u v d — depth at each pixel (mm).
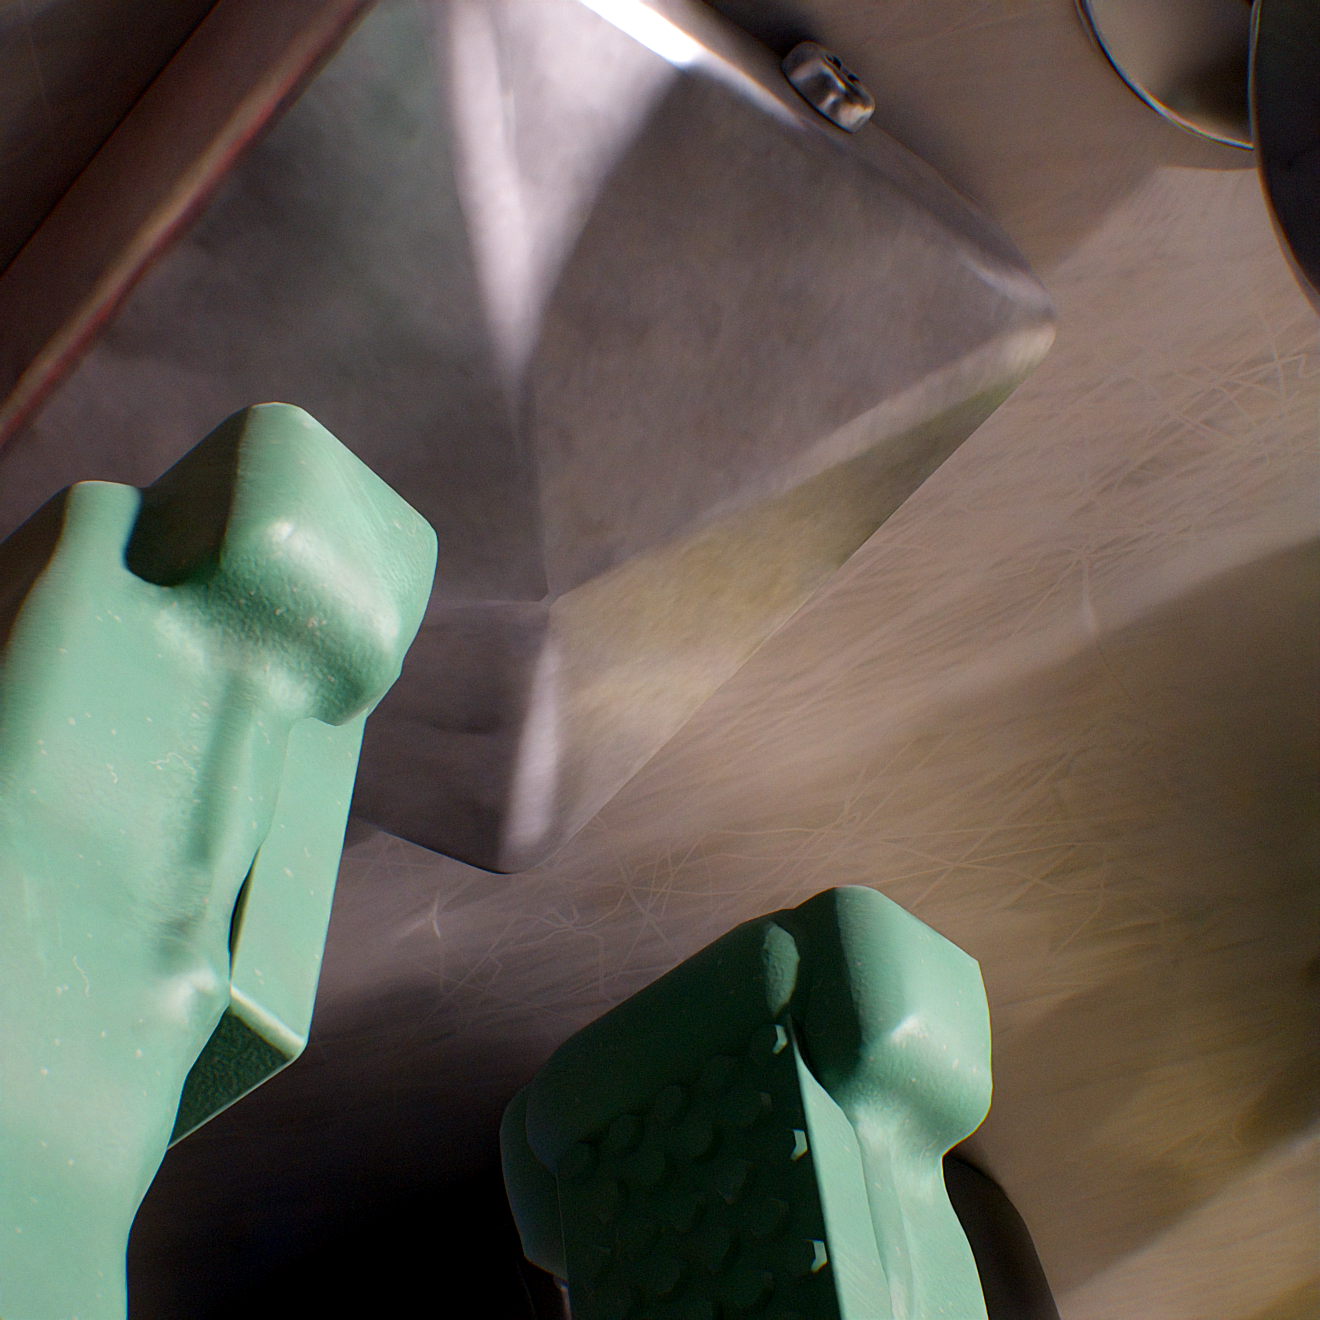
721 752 265
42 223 198
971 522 254
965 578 260
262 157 182
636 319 195
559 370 193
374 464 194
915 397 213
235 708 145
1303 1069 349
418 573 153
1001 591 263
